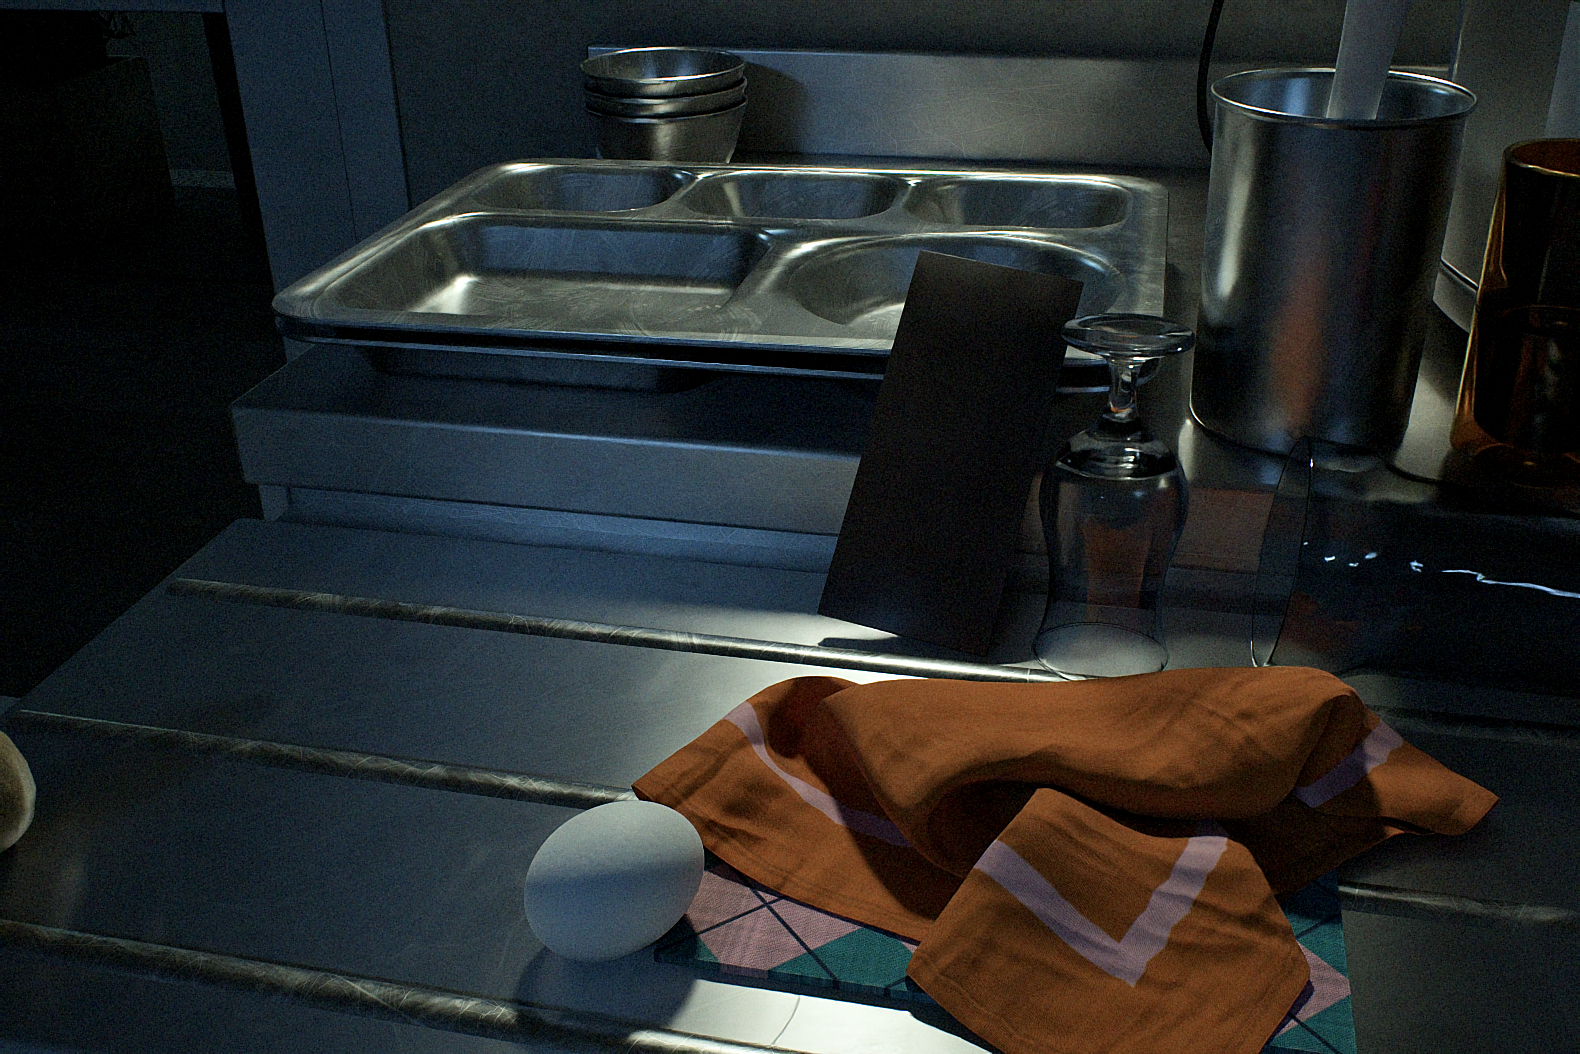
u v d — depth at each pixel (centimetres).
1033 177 90.1
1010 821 50.9
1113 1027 43.4
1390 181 59.2
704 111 100.3
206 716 58.9
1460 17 73.2
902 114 110.3
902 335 64.7
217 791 54.7
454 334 71.3
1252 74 66.3
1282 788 48.5
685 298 81.7
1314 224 60.3
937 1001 44.4
